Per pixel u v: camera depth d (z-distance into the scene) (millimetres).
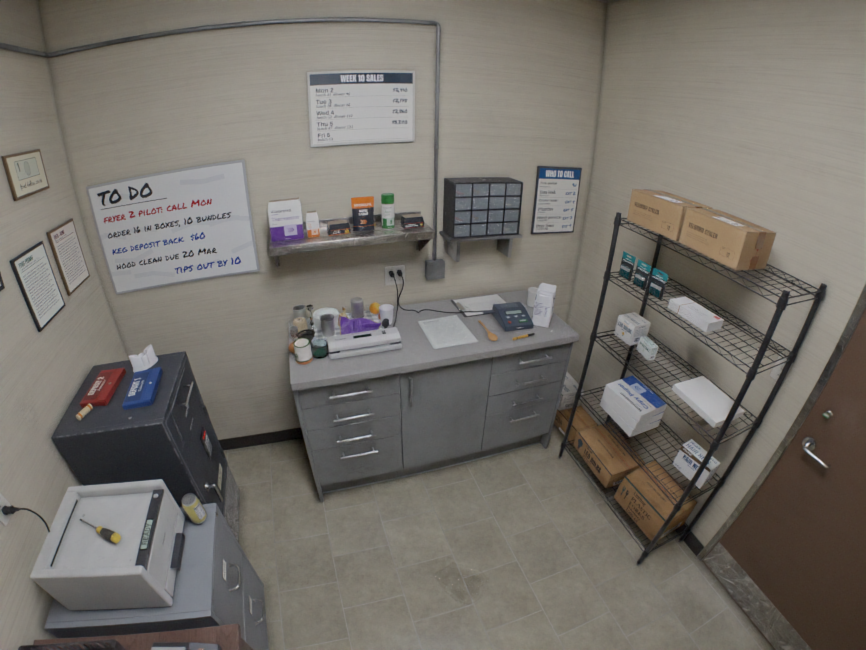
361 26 1591
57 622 873
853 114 892
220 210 1814
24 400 1065
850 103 890
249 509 2148
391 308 2206
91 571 859
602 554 1924
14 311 1063
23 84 1053
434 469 2477
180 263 1868
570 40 1881
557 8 1767
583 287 2651
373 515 2177
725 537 1654
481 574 1865
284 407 2522
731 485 1629
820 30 898
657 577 1765
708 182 1562
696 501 1852
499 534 2073
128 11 1224
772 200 1278
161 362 1622
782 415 1358
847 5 787
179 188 1691
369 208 1932
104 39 1245
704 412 1471
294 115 1719
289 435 2639
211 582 1108
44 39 1137
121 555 954
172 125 1549
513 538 2048
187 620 993
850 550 1038
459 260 2219
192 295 1984
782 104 1125
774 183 1252
